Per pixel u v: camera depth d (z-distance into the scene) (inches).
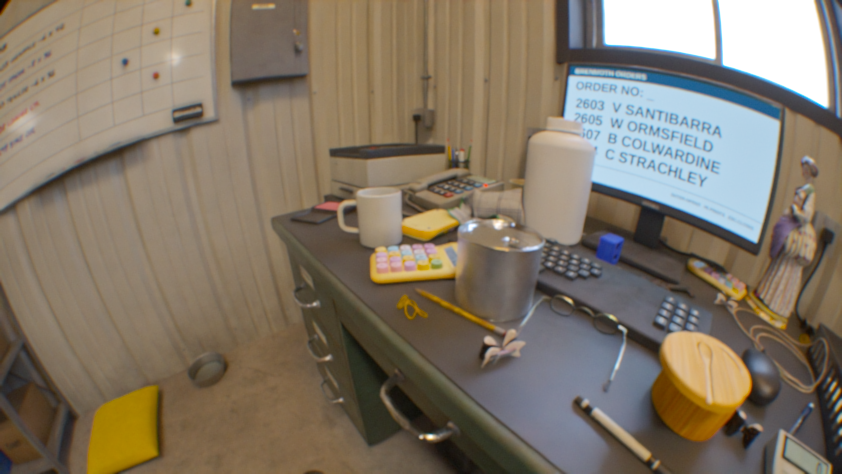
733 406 5.09
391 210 19.28
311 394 44.80
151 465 28.58
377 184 39.83
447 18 34.90
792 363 8.49
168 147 31.17
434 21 37.76
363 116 50.02
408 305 14.43
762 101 8.04
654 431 7.66
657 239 20.18
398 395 31.24
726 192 13.04
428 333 12.59
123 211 30.17
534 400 9.40
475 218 23.81
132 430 28.21
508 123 36.04
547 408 9.07
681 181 15.75
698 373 6.30
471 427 9.39
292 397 43.98
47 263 21.46
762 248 16.06
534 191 20.12
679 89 13.15
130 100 22.96
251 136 40.02
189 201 37.61
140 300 36.71
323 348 32.02
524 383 10.08
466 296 13.34
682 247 23.89
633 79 15.71
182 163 34.29
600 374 10.21
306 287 28.77
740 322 12.47
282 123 41.63
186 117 30.00
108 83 18.79
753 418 6.77
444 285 16.11
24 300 18.55
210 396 42.17
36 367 22.15
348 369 25.49
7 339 15.54
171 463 29.99
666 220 24.54
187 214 37.83
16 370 17.52
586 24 24.10
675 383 6.44
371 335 14.03
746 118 9.74
